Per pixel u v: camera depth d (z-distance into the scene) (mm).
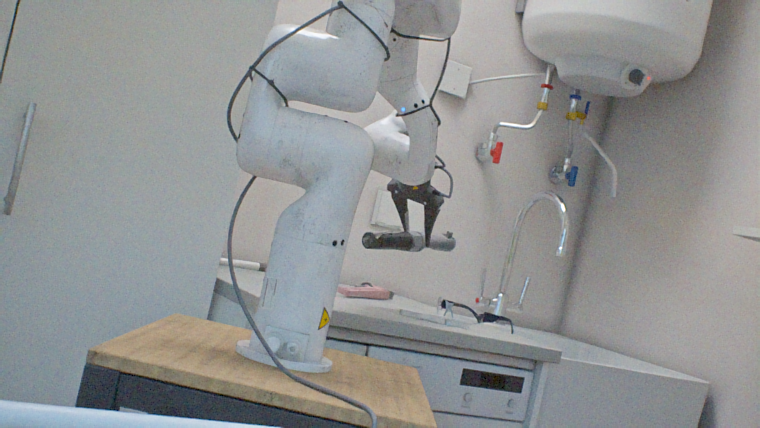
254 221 2029
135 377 929
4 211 1297
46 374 1387
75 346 1405
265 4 1509
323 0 2063
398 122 1504
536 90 2393
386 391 1083
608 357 2291
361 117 2140
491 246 2366
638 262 2309
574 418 1809
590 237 2481
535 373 1728
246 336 1269
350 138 1108
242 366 1026
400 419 934
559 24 2041
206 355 1043
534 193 2422
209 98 1476
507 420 1710
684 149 2254
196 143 1472
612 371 1841
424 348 1592
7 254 1343
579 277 2486
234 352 1110
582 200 2509
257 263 1854
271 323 1098
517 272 2418
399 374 1246
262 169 1110
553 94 2423
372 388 1081
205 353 1055
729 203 2102
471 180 2315
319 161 1098
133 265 1439
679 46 2017
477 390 1657
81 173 1386
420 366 1589
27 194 1350
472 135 2304
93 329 1417
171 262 1469
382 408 970
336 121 1122
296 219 1100
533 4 2125
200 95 1468
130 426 404
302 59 1110
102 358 926
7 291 1348
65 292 1390
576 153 2482
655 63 2059
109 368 927
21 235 1351
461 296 2333
